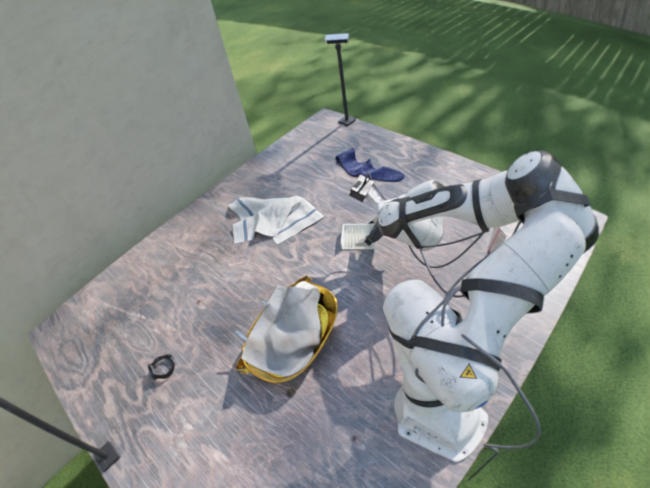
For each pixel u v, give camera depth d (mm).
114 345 1154
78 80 1119
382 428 894
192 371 1063
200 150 1602
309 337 1022
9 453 1446
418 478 807
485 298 593
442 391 590
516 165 648
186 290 1259
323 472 846
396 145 1600
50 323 1247
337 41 1479
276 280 1233
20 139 1061
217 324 1156
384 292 1145
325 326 1078
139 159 1413
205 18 1341
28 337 1345
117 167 1359
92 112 1201
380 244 1266
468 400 567
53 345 1183
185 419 972
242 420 954
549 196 593
